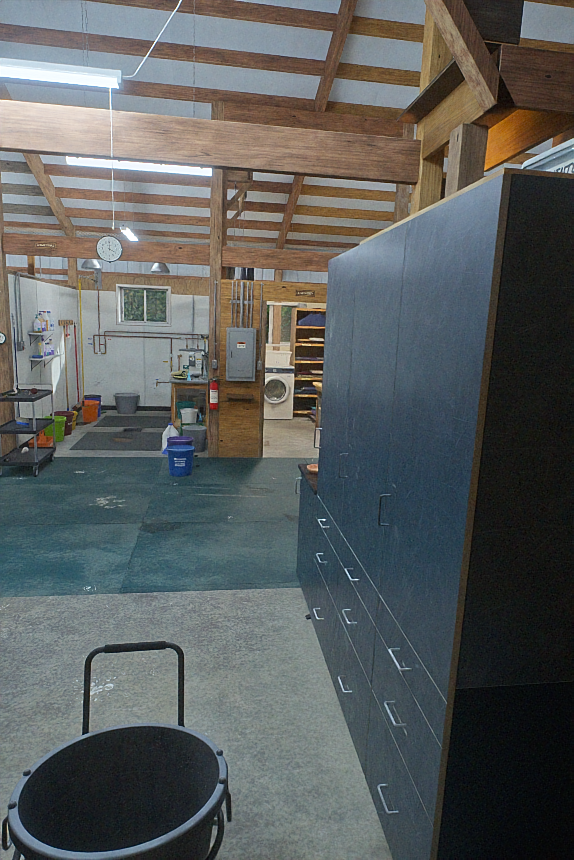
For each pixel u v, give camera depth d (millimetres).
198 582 3770
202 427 7466
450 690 1367
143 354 10405
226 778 1477
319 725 2472
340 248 10651
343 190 8737
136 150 3053
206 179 8409
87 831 1631
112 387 10441
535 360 1224
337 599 2524
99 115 2992
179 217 9534
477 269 1237
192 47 5989
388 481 1830
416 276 1601
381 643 1886
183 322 10396
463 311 1303
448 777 1418
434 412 1464
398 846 1702
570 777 1478
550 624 1370
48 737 2338
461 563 1301
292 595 3644
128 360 10386
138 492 5653
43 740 2320
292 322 10511
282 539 4579
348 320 2376
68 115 2971
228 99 6665
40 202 9098
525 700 1405
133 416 9924
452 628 1344
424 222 1545
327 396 2778
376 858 1865
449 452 1371
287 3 5497
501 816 1470
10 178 8418
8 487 5643
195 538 4526
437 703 1427
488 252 1189
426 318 1524
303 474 3379
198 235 10170
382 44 6002
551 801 1485
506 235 1158
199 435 7386
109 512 5044
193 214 9520
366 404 2093
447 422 1384
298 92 6697
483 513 1280
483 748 1416
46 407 8204
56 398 8740
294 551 4348
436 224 1463
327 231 9947
